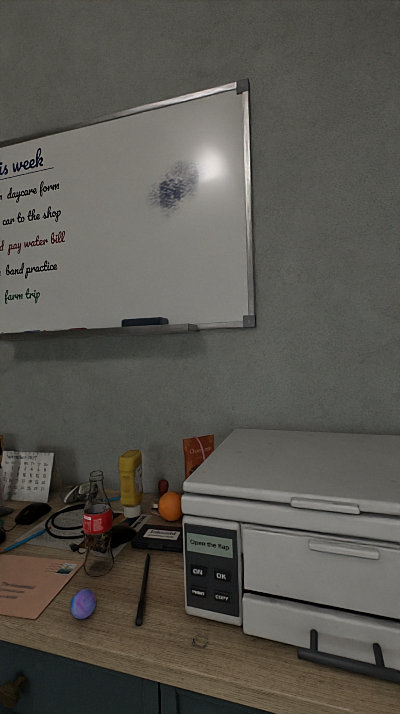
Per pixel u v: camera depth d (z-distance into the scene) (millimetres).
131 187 919
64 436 1021
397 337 761
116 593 545
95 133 944
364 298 777
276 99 817
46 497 888
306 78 797
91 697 480
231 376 871
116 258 938
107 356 970
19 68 1023
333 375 802
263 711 403
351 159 776
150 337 931
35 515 787
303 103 800
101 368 977
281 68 812
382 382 773
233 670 409
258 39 825
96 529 582
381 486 451
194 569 475
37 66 1005
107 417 977
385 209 759
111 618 495
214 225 858
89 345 986
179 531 701
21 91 1023
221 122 844
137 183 913
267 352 843
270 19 815
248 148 824
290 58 805
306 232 808
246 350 858
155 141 895
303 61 797
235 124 835
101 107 950
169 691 437
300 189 809
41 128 1008
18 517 780
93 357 983
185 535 481
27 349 1048
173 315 897
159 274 904
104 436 982
